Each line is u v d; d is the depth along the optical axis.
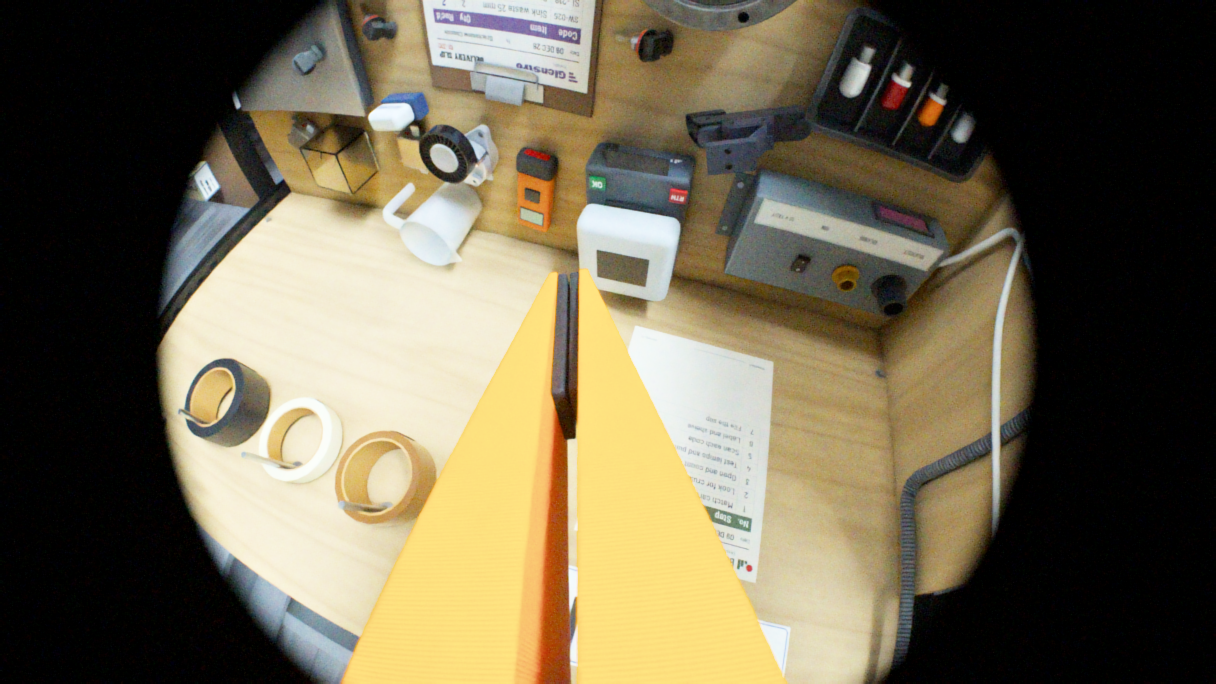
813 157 0.421
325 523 0.410
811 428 0.499
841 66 0.335
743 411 0.510
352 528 0.409
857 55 0.312
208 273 0.612
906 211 0.414
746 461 0.472
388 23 0.411
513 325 0.574
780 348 0.569
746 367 0.548
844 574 0.400
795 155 0.427
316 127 0.587
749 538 0.422
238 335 0.545
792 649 0.359
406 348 0.545
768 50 0.349
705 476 0.461
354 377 0.515
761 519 0.434
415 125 0.526
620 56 0.396
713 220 0.534
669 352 0.557
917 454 0.431
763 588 0.393
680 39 0.366
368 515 0.372
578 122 0.474
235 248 0.652
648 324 0.584
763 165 0.449
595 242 0.479
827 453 0.480
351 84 0.458
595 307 0.065
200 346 0.530
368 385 0.510
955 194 0.390
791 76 0.361
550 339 0.060
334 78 0.454
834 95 0.359
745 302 0.616
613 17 0.366
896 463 0.467
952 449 0.375
